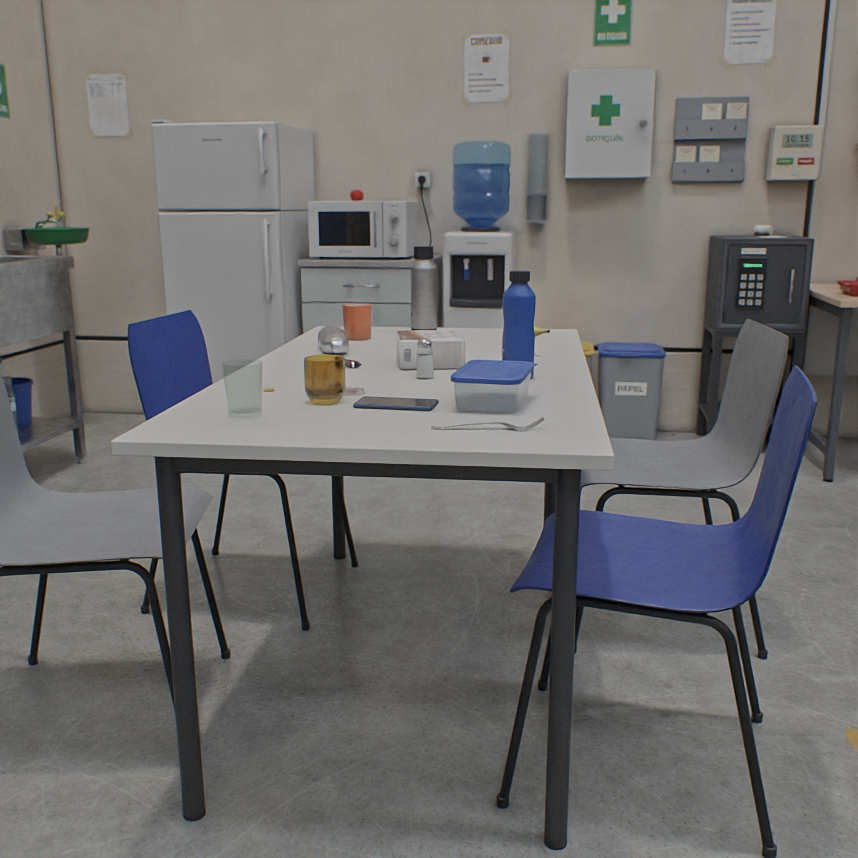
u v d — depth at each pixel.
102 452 4.142
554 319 4.427
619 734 1.931
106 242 4.687
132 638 2.366
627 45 4.078
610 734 1.931
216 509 3.363
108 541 1.826
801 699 2.065
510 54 4.165
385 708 2.034
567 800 1.573
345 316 2.485
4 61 4.169
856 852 1.579
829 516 3.265
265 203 3.863
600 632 2.390
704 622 1.528
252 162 3.829
